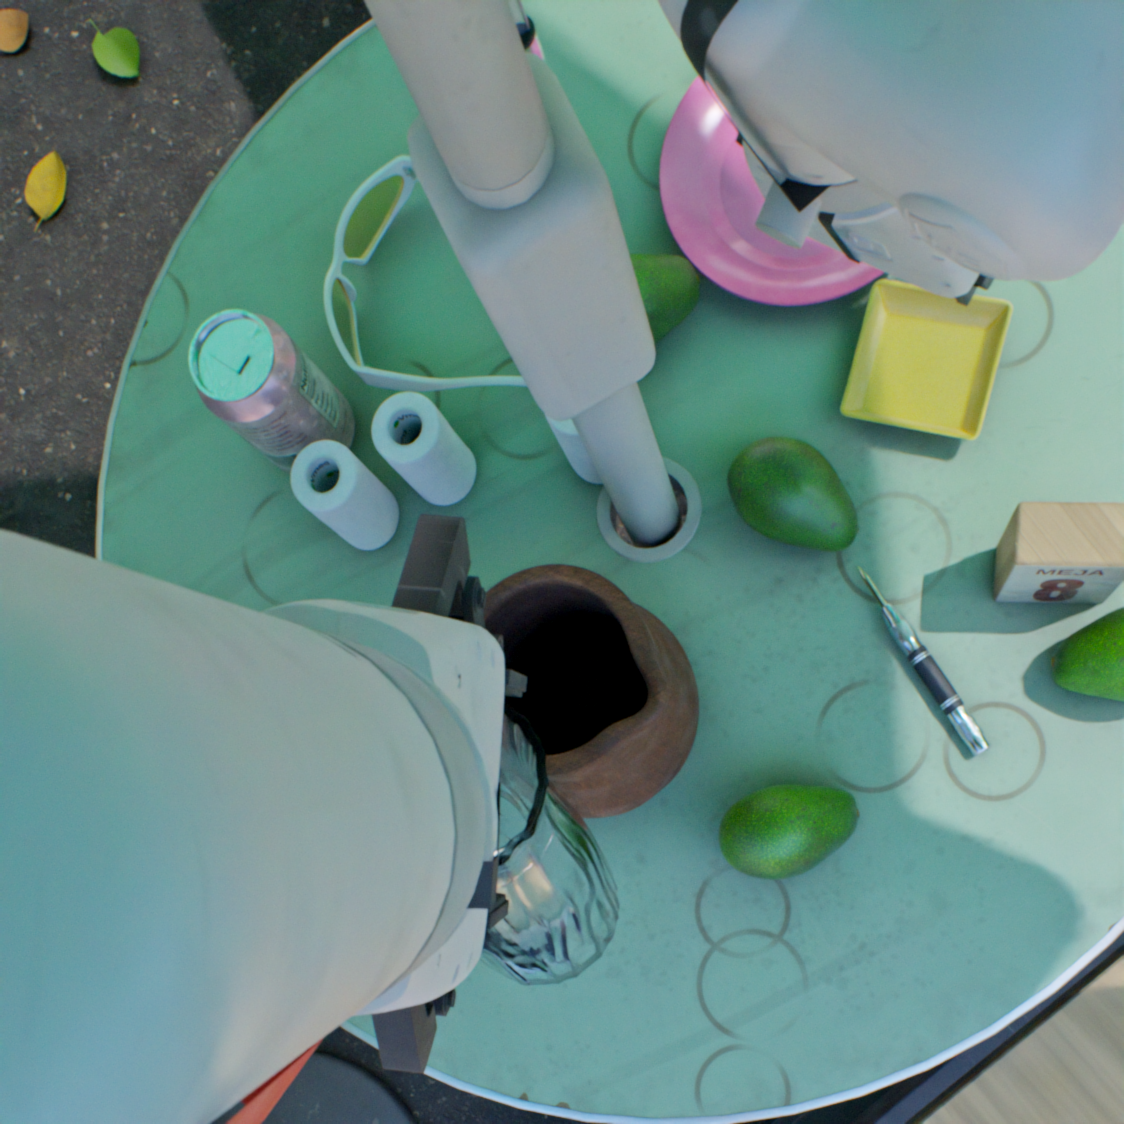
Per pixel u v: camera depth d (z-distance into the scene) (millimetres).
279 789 120
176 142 1616
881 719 711
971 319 698
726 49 298
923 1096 1175
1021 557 624
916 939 705
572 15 754
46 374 1643
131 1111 107
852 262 706
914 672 709
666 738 614
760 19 289
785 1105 717
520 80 349
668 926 731
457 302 763
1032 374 700
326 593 775
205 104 1609
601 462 619
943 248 314
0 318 1657
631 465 622
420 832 176
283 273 785
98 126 1637
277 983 121
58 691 100
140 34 1629
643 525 714
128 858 101
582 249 412
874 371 711
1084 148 273
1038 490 698
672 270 698
